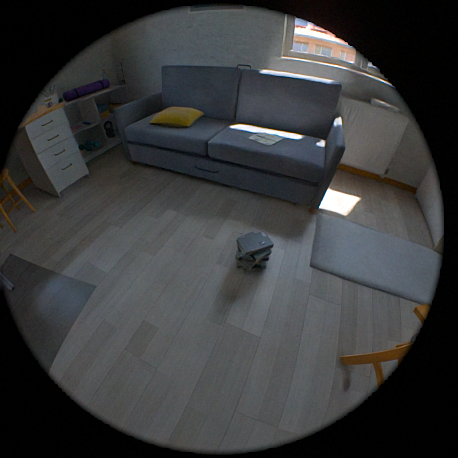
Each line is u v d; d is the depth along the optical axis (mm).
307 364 846
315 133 1661
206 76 1750
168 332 946
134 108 1794
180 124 1624
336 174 2022
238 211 1578
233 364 853
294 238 1386
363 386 750
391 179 1909
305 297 1081
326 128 1606
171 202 1645
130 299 1059
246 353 886
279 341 922
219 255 1275
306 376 810
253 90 1669
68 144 1589
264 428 672
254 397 759
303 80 1473
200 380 805
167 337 930
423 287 1084
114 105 2411
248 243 1088
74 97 1781
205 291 1103
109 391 748
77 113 2104
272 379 807
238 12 1468
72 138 1603
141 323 971
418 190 1722
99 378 781
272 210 1592
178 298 1071
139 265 1213
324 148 1483
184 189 1776
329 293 1096
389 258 1258
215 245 1332
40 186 1758
